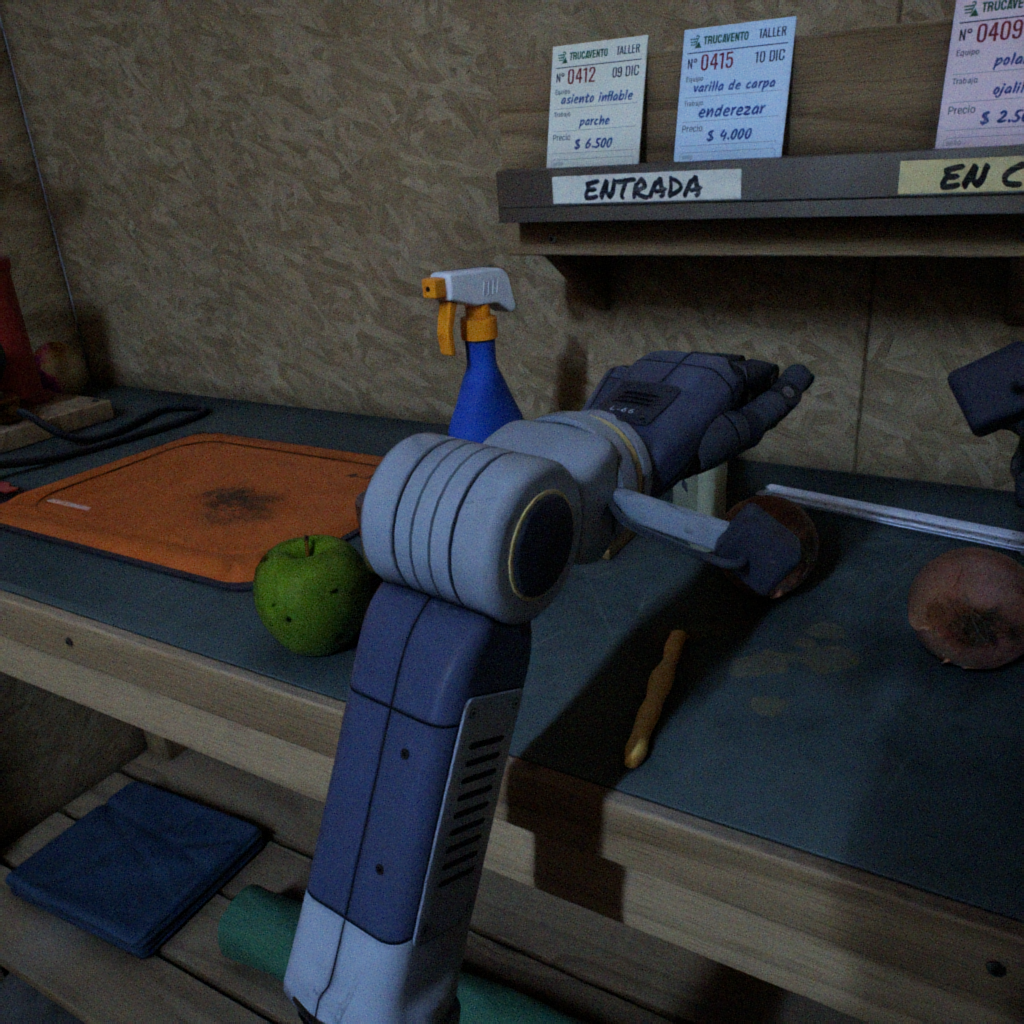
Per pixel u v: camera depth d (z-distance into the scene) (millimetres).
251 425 1173
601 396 471
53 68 1250
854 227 670
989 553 536
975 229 631
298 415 1205
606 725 525
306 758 645
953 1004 437
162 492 928
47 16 1219
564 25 869
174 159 1197
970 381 293
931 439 838
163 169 1214
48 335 1401
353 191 1068
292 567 581
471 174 980
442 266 1043
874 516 765
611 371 489
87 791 1574
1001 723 505
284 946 1132
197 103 1141
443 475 327
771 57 652
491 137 951
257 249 1181
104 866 1338
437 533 321
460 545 315
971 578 523
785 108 653
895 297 808
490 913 1270
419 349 1106
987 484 828
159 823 1424
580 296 967
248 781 1574
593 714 536
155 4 1116
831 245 683
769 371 497
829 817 444
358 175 1056
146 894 1287
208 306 1269
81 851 1374
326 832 350
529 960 1193
